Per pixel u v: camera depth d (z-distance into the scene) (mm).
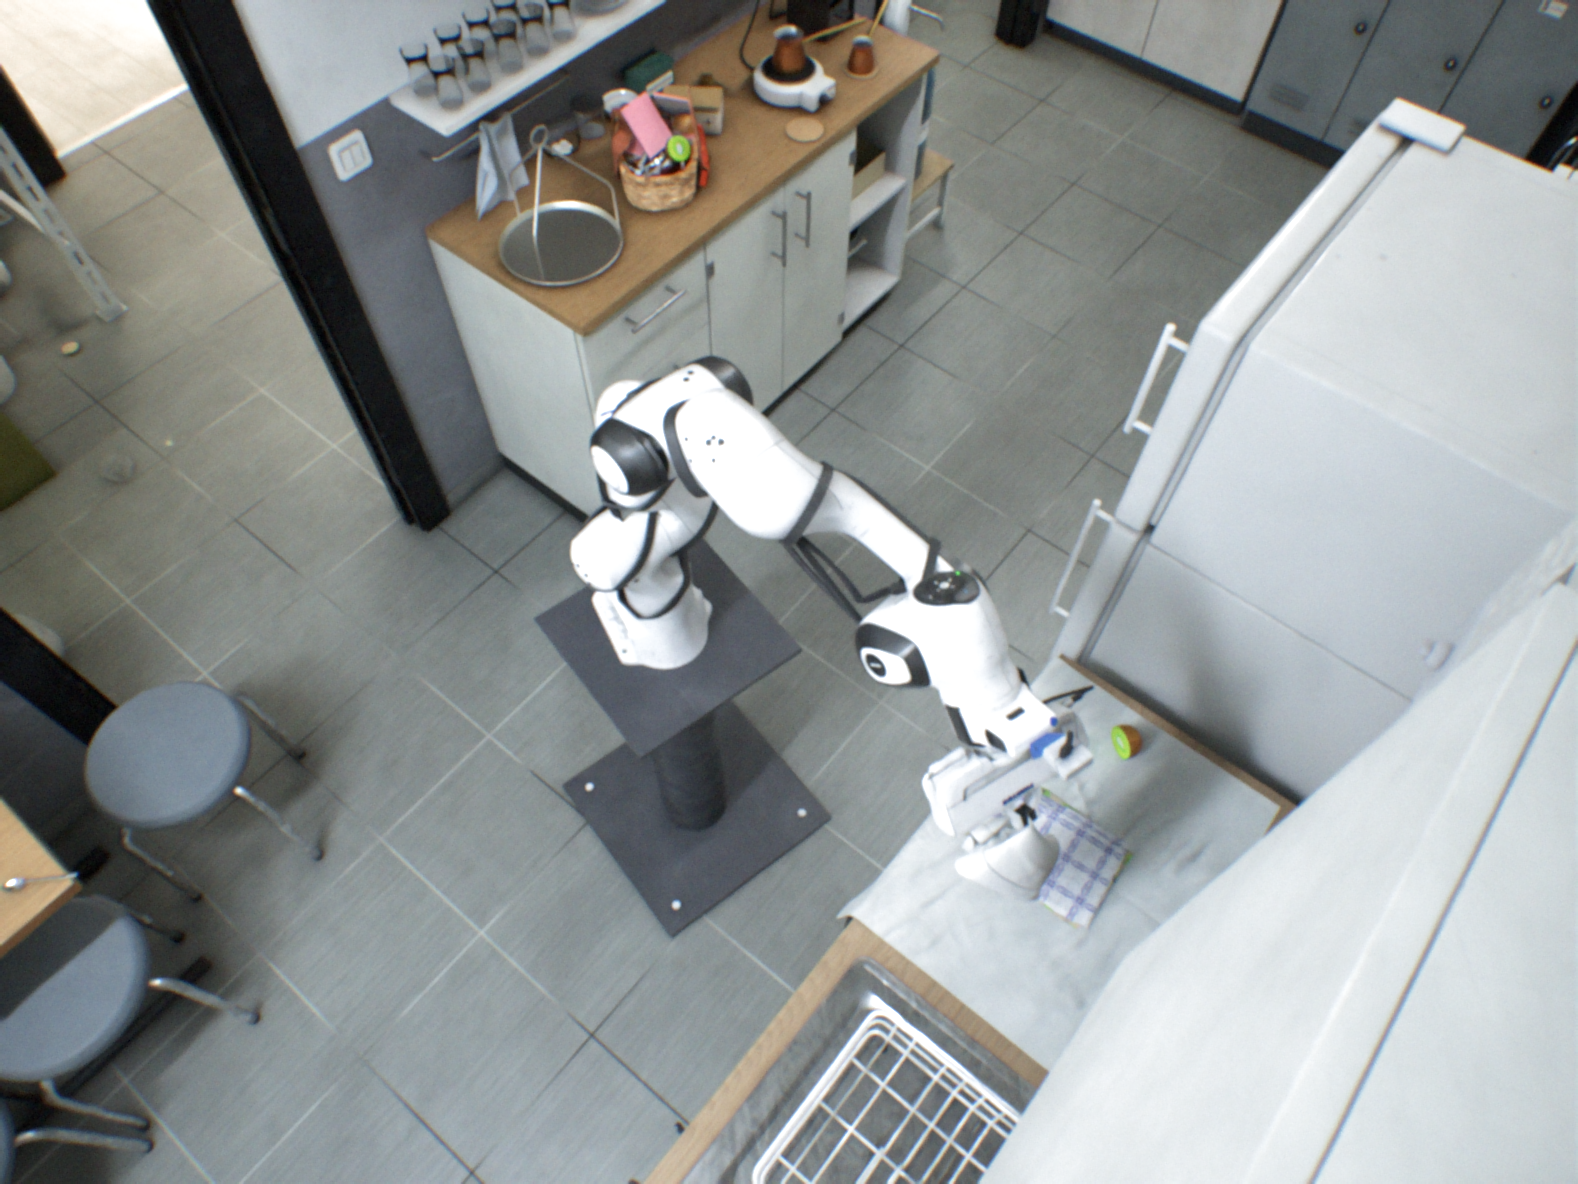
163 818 2161
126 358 3409
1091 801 1728
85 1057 1936
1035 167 3952
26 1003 1965
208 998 2181
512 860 2580
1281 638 1579
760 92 2684
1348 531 1366
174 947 2461
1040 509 3139
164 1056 2340
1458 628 1173
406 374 2671
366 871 2560
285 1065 2334
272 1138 2259
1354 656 1507
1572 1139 355
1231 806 1726
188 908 2508
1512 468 1179
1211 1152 400
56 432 3248
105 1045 1955
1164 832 1702
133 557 3016
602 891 2544
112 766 2209
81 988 1980
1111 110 4140
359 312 2425
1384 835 466
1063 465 3225
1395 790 499
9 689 2260
